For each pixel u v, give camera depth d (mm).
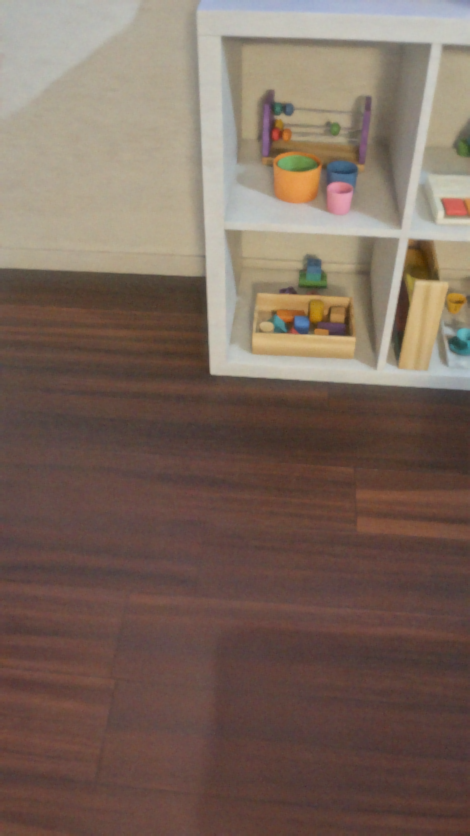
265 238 1814
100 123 1636
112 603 1203
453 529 1310
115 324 1754
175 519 1329
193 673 1114
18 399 1563
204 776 1002
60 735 1043
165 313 1785
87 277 1902
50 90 1590
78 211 1807
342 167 1421
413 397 1564
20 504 1354
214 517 1332
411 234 1325
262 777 1001
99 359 1659
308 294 1732
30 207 1810
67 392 1579
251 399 1561
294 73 1517
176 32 1478
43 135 1668
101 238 1858
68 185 1757
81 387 1590
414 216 1359
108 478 1401
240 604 1201
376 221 1345
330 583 1230
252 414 1527
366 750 1027
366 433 1486
